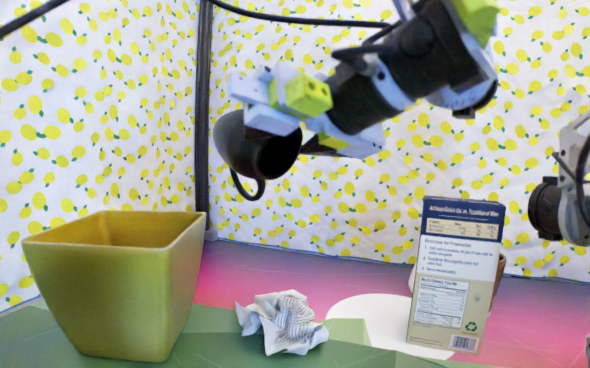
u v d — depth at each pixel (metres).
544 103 0.538
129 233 0.461
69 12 0.454
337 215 0.736
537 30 0.526
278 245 0.820
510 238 0.598
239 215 0.842
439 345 0.369
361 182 0.718
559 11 0.502
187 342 0.384
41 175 0.450
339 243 0.744
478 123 0.597
